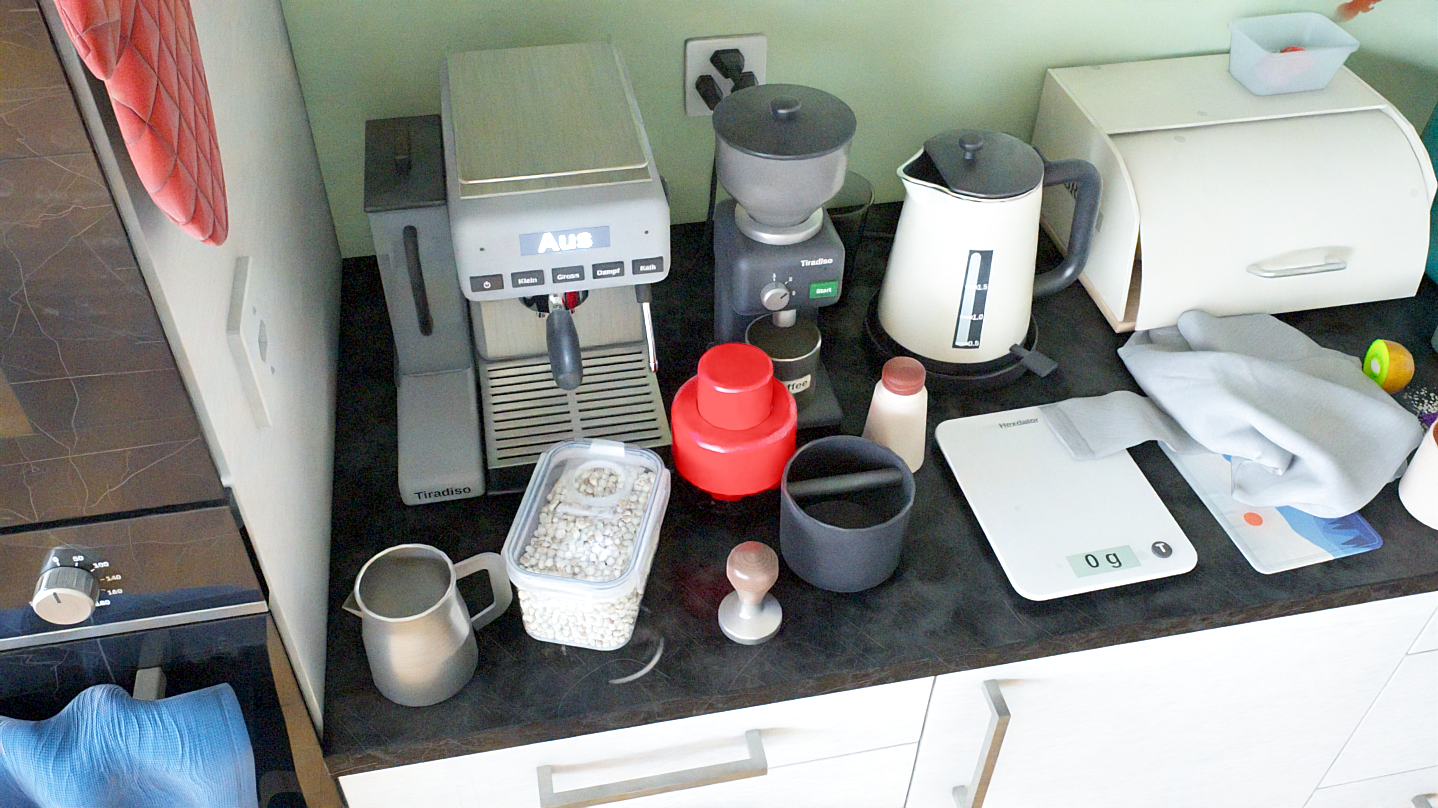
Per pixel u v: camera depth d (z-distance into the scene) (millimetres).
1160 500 1092
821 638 995
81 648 799
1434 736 1328
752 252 1062
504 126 1017
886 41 1326
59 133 564
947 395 1218
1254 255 1256
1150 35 1390
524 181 955
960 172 1113
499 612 978
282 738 909
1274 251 1260
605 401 1136
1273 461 1095
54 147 568
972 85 1386
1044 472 1115
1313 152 1282
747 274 1065
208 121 646
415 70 1239
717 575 1042
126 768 786
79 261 611
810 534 988
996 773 1178
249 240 890
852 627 1004
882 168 1438
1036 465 1122
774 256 1062
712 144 1369
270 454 869
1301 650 1138
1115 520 1073
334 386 1203
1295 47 1350
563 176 961
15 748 760
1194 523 1096
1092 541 1054
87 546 740
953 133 1166
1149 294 1247
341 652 977
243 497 773
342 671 963
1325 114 1327
